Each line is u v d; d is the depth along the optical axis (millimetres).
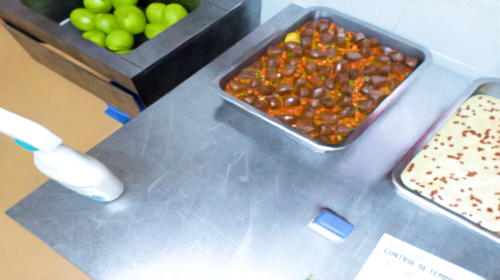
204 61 965
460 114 720
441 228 643
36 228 636
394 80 739
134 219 645
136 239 628
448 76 800
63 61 936
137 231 635
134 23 938
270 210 655
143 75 816
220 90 700
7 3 893
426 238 634
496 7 655
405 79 750
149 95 888
